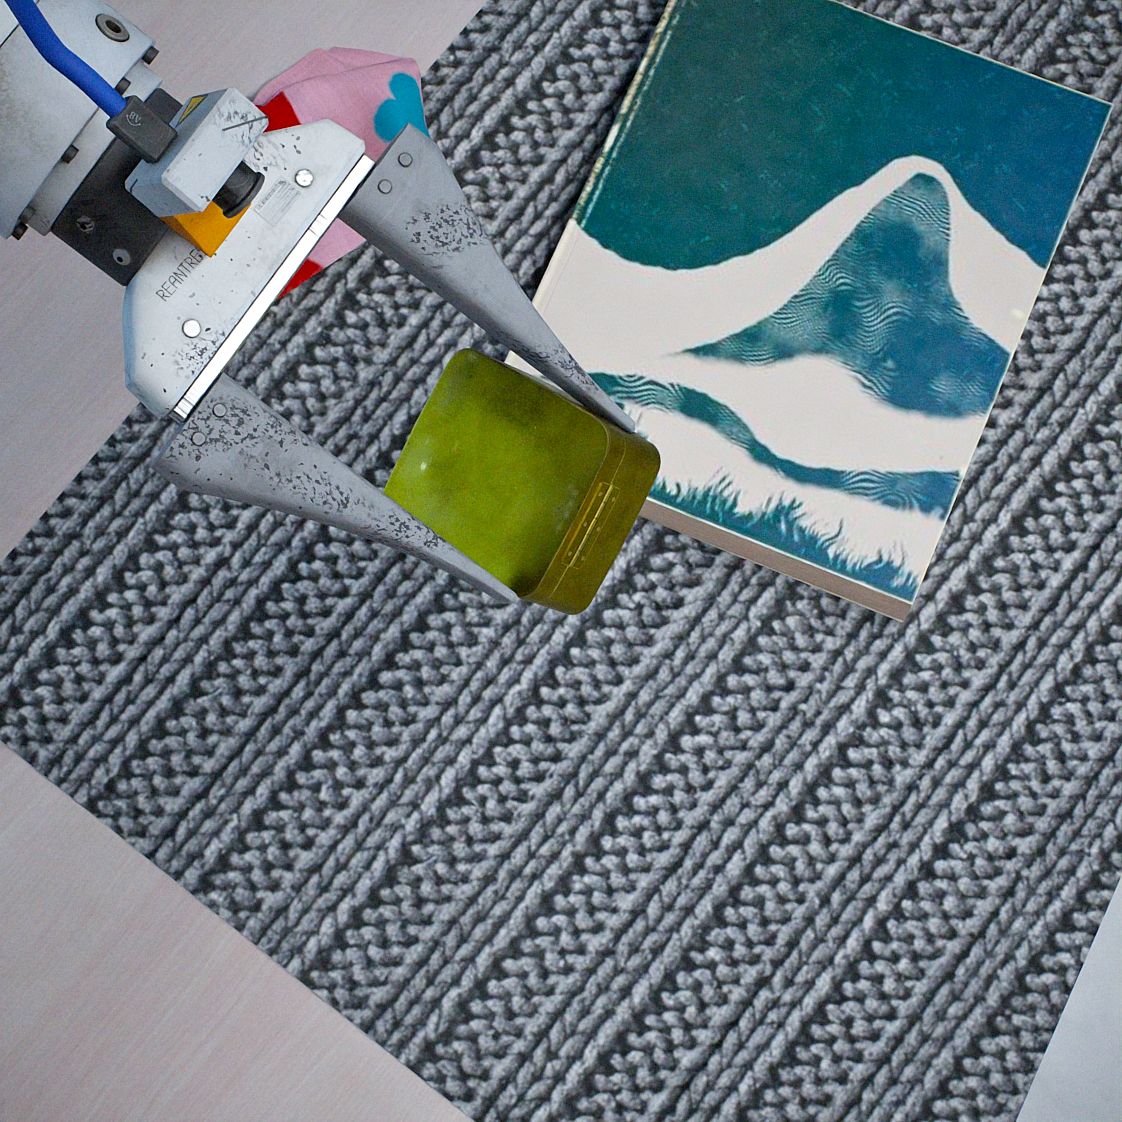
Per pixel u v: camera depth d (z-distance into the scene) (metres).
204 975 1.082
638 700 1.109
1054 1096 1.066
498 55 1.183
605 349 1.117
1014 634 1.115
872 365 1.114
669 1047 1.073
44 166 0.833
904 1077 1.069
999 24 1.186
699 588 1.121
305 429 1.140
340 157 0.877
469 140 1.173
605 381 1.113
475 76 1.181
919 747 1.103
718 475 1.103
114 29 0.851
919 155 1.139
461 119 1.176
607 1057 1.072
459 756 1.103
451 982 1.080
